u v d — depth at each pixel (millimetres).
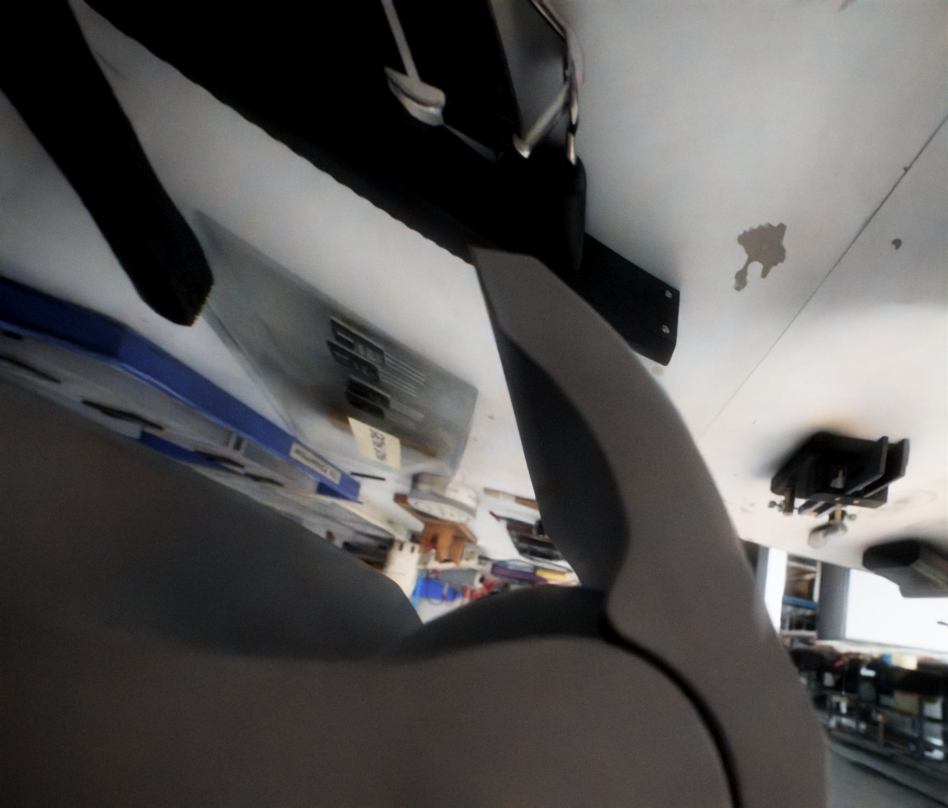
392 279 176
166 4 102
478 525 593
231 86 108
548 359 52
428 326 195
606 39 105
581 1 103
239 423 324
